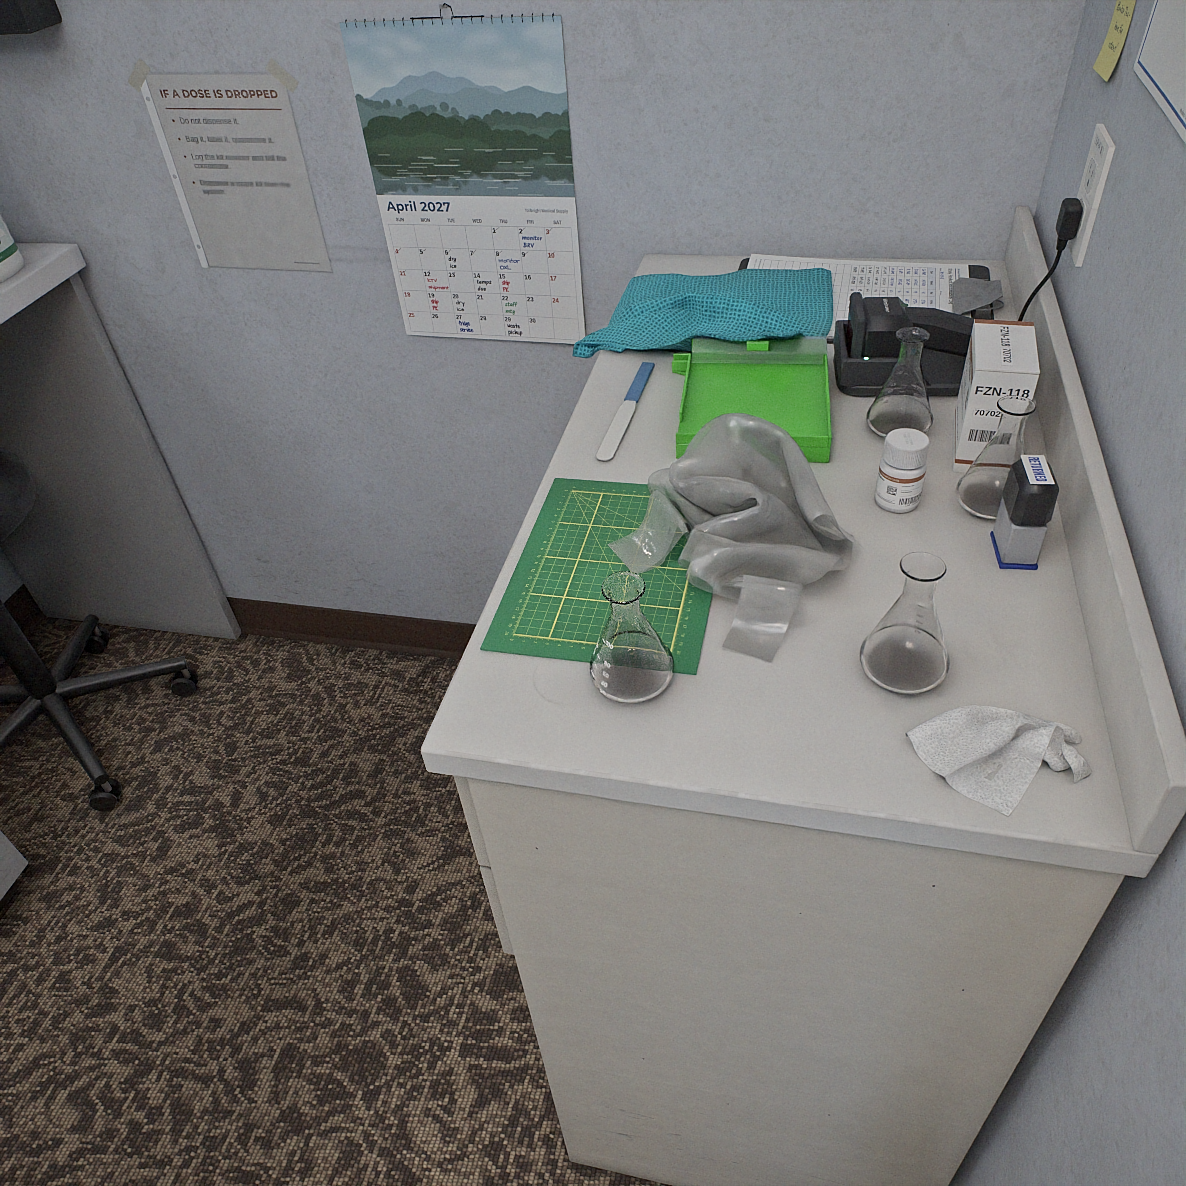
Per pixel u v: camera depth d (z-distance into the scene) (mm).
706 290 1216
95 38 1310
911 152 1172
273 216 1430
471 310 1457
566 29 1167
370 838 1699
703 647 742
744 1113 1025
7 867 1548
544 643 755
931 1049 826
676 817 677
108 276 1575
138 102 1358
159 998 1503
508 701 715
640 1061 993
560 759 670
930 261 1236
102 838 1743
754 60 1143
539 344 1475
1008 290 1158
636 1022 930
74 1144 1349
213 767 1850
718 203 1267
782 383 999
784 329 1104
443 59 1220
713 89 1175
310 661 2051
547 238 1351
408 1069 1392
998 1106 936
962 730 656
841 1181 1097
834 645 733
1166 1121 558
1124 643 635
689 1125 1088
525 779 681
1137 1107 602
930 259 1241
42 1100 1398
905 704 684
